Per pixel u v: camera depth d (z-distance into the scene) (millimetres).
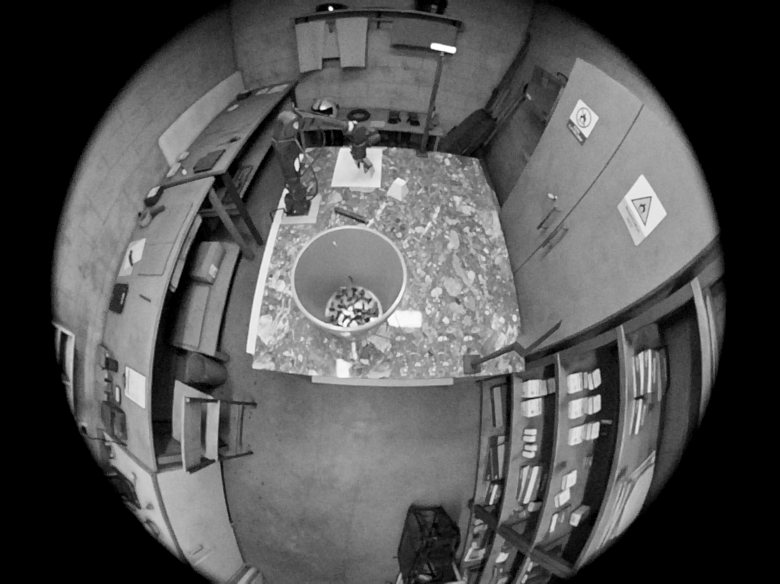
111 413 439
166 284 832
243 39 1001
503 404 1425
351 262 742
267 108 1406
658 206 310
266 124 2012
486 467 1274
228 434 1345
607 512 251
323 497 1252
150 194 944
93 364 506
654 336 495
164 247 879
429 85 1837
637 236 426
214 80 1140
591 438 629
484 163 2571
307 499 1230
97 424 376
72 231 304
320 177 1051
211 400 970
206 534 587
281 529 1069
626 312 531
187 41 446
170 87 674
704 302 165
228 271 1592
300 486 1269
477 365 771
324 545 1052
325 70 1653
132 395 584
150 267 832
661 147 214
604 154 498
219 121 1370
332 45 1231
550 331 424
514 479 934
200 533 539
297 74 1645
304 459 1359
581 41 431
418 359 780
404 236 949
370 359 771
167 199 1016
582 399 725
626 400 410
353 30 1070
